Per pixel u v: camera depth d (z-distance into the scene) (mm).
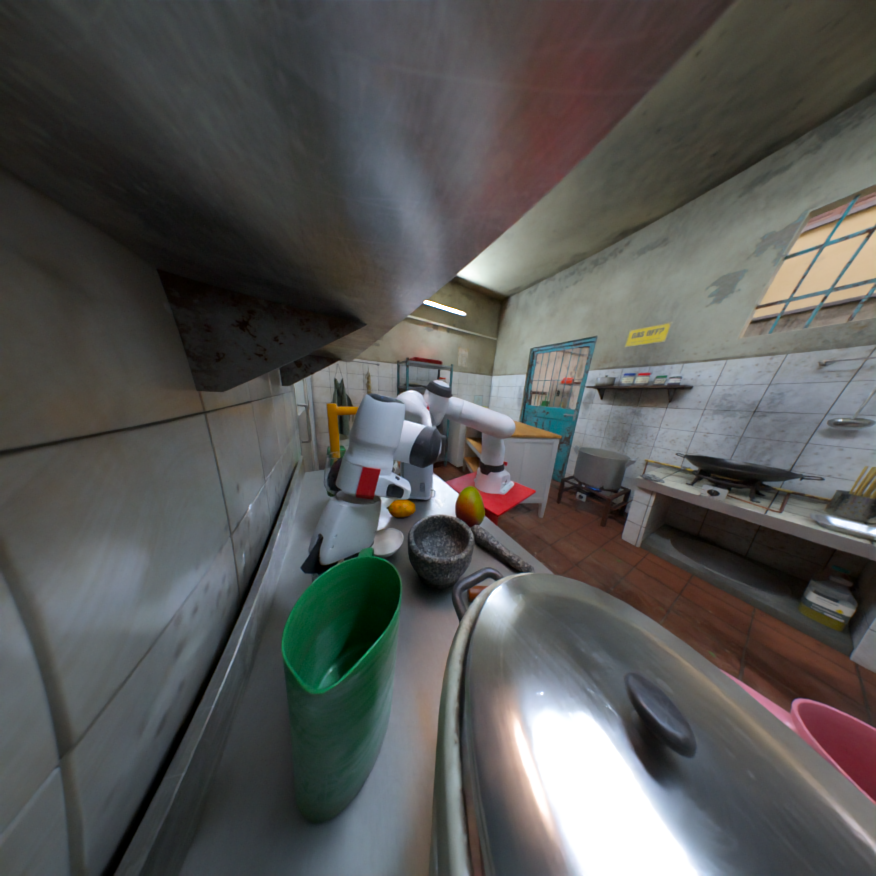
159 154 119
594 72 78
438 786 160
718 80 1302
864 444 1422
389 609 309
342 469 328
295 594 434
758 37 1211
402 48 75
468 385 3641
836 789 168
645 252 2077
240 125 99
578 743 153
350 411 1846
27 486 135
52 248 164
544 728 157
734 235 1716
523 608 230
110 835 199
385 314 290
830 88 1409
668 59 77
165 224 167
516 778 143
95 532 162
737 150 1591
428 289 211
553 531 1868
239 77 87
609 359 2316
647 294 2063
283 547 510
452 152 96
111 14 83
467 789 222
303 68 81
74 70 98
